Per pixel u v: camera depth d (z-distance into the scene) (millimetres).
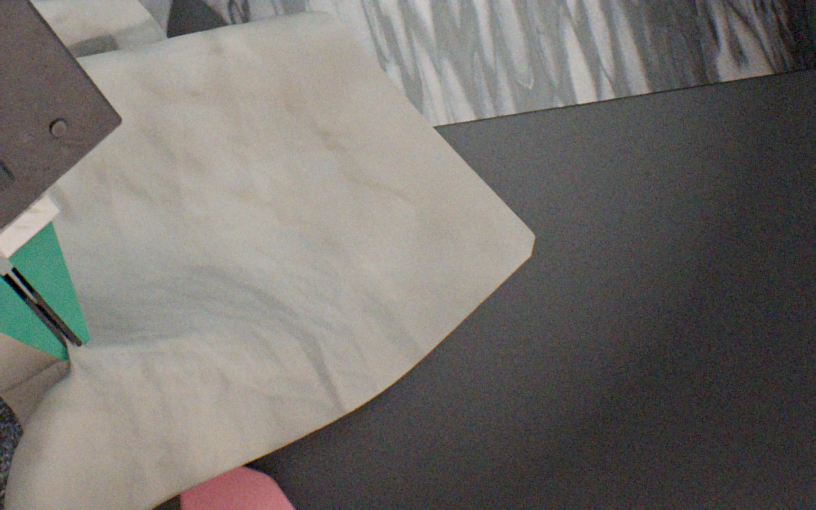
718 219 768
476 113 780
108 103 596
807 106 781
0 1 563
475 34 789
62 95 586
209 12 792
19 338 626
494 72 784
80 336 639
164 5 793
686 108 781
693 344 755
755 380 750
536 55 786
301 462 743
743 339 755
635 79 783
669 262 764
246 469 727
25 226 607
